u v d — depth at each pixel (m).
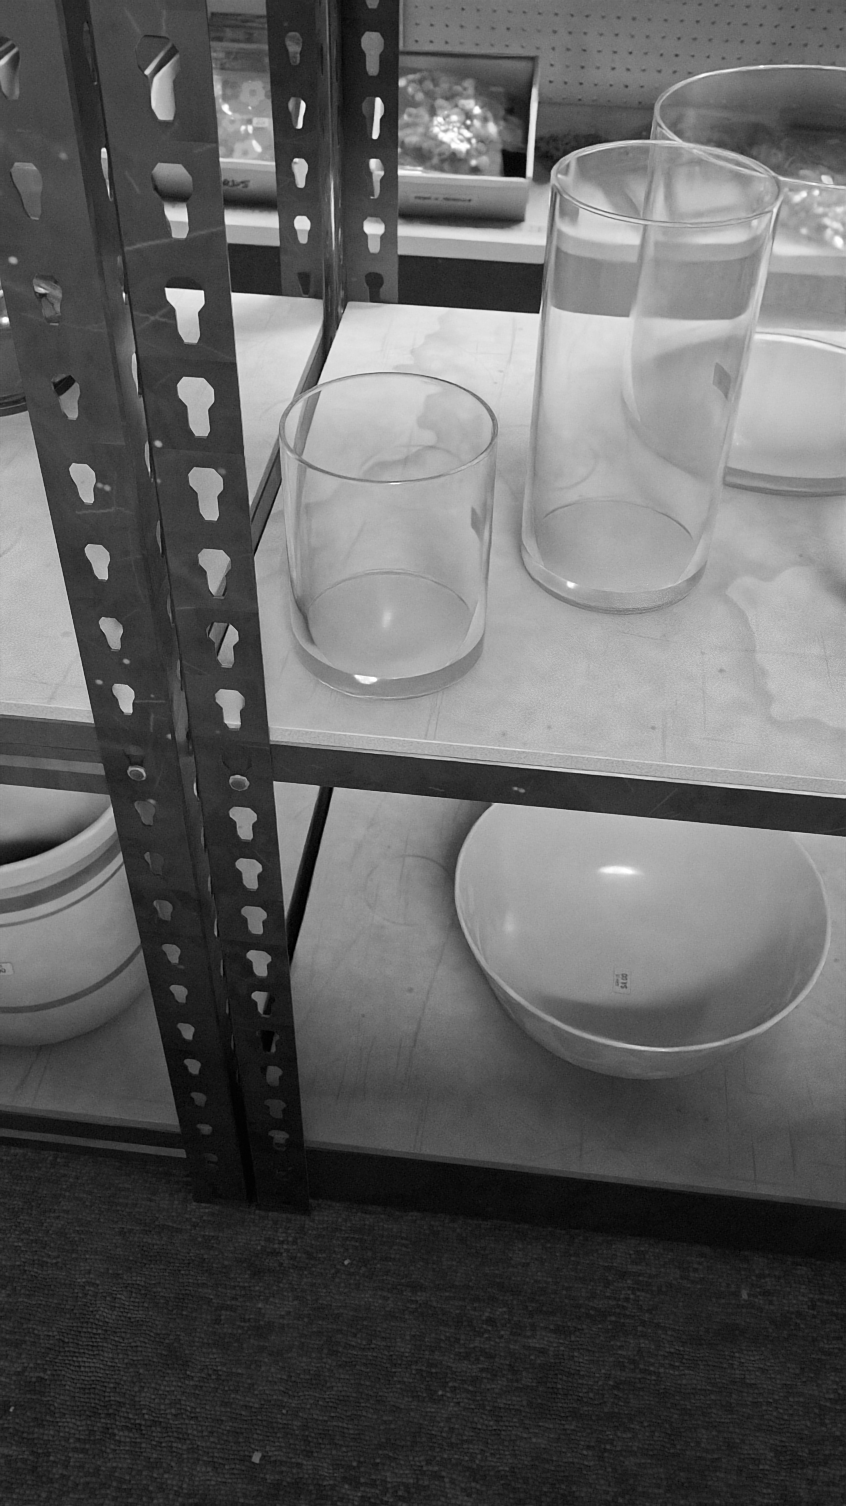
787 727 0.605
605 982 0.932
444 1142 0.855
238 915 0.695
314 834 1.088
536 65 1.866
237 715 0.604
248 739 0.603
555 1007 0.915
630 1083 0.890
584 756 0.589
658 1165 0.846
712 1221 0.865
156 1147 0.891
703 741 0.597
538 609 0.667
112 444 0.502
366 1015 0.926
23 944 0.820
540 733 0.599
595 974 0.937
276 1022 0.761
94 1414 0.822
